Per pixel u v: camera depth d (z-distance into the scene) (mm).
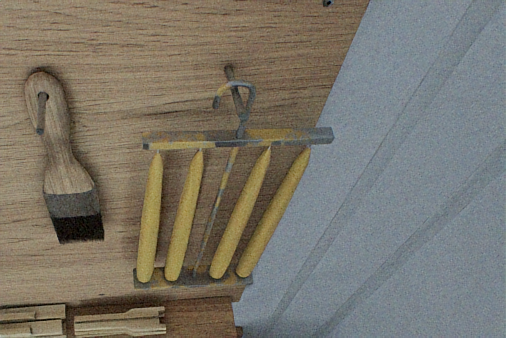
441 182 575
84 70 360
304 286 844
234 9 324
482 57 405
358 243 707
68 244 600
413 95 436
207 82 380
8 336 748
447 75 417
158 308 754
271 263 746
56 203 476
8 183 478
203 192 519
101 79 369
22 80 364
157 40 341
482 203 571
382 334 833
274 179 507
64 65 354
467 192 592
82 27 327
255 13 328
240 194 485
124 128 420
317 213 619
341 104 442
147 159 461
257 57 361
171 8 319
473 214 588
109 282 714
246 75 376
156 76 370
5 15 315
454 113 466
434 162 537
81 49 343
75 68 358
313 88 394
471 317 606
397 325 782
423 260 697
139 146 443
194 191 456
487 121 480
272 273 782
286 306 924
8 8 311
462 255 613
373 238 696
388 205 614
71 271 670
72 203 477
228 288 772
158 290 757
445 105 454
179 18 327
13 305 766
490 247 564
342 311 979
